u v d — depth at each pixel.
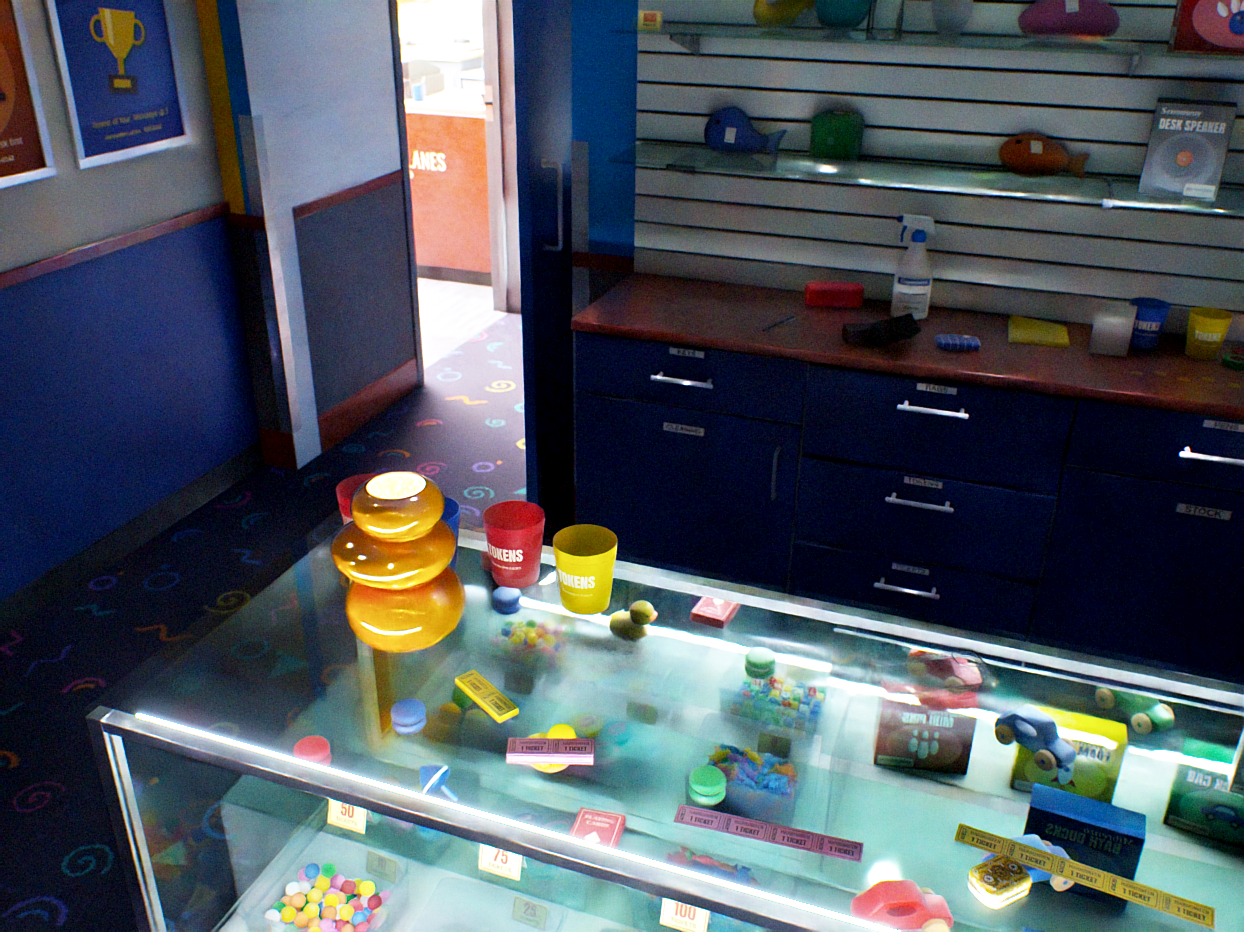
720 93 2.930
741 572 2.974
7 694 2.865
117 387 3.356
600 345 2.843
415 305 4.647
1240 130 2.554
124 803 1.446
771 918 1.119
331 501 3.839
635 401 2.878
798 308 2.934
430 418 4.491
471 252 6.047
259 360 3.912
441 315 5.672
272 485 3.942
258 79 3.516
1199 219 2.658
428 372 4.951
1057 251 2.799
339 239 4.074
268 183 3.640
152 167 3.354
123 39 3.162
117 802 1.440
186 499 3.721
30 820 2.466
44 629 3.128
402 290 4.552
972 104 2.729
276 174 3.675
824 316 2.876
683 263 3.161
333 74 3.879
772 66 2.857
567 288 3.545
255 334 3.870
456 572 1.531
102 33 3.089
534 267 3.335
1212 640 2.597
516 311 5.701
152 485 3.566
